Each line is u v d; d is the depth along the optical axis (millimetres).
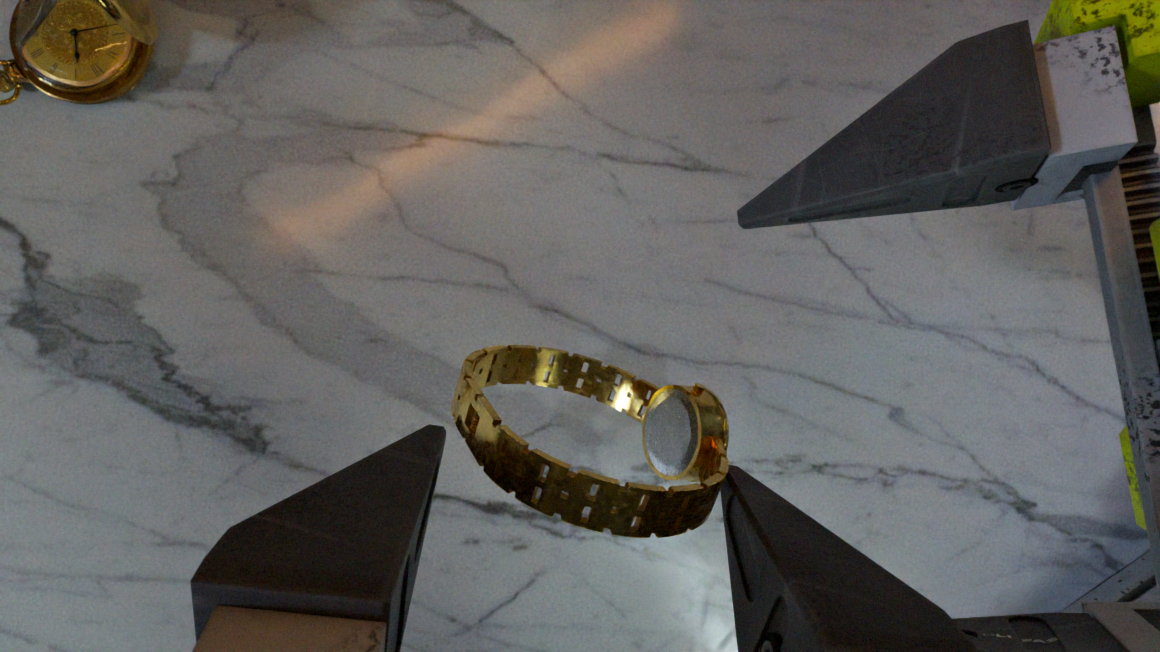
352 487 124
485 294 292
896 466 305
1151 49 130
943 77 141
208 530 282
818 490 302
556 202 295
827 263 304
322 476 286
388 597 99
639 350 297
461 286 291
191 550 282
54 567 277
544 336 294
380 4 290
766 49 303
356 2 289
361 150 289
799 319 302
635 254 297
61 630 277
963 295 308
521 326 293
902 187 145
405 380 289
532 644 292
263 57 286
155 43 282
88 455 279
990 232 310
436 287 290
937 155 141
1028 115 132
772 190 161
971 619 150
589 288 295
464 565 290
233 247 284
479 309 292
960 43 140
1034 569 310
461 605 290
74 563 278
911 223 307
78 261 279
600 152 296
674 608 297
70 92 271
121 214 281
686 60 300
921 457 306
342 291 287
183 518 281
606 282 296
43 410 278
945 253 308
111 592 279
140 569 280
